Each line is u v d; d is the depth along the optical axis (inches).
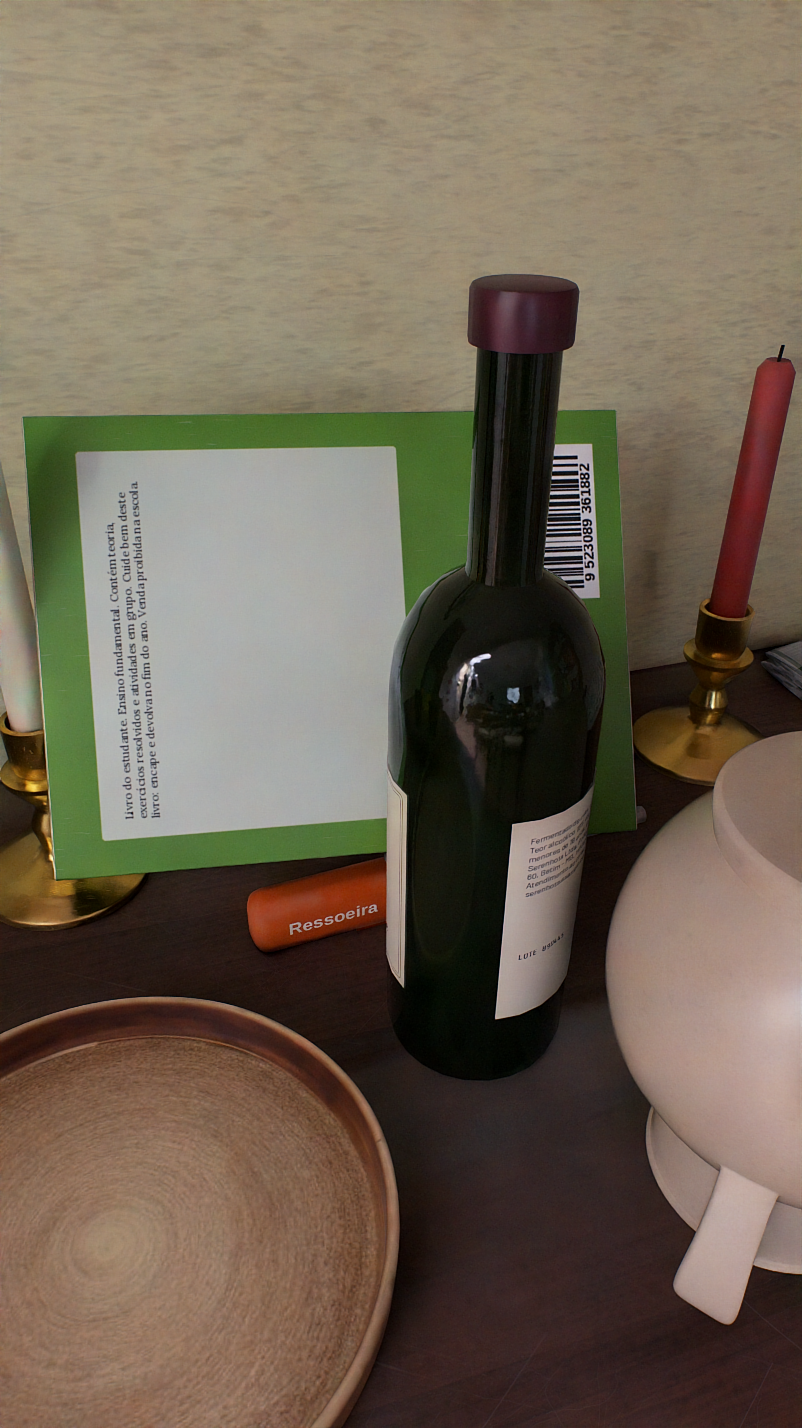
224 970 18.17
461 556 18.51
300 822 18.14
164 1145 14.83
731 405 24.51
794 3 20.09
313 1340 12.55
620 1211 14.36
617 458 18.98
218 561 17.75
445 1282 13.48
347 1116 15.20
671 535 25.96
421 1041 15.91
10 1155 14.66
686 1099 11.61
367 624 18.25
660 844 12.85
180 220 18.51
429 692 12.55
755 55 20.36
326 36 17.76
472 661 12.21
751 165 21.53
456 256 20.49
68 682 17.37
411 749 13.16
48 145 17.25
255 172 18.50
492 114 19.32
